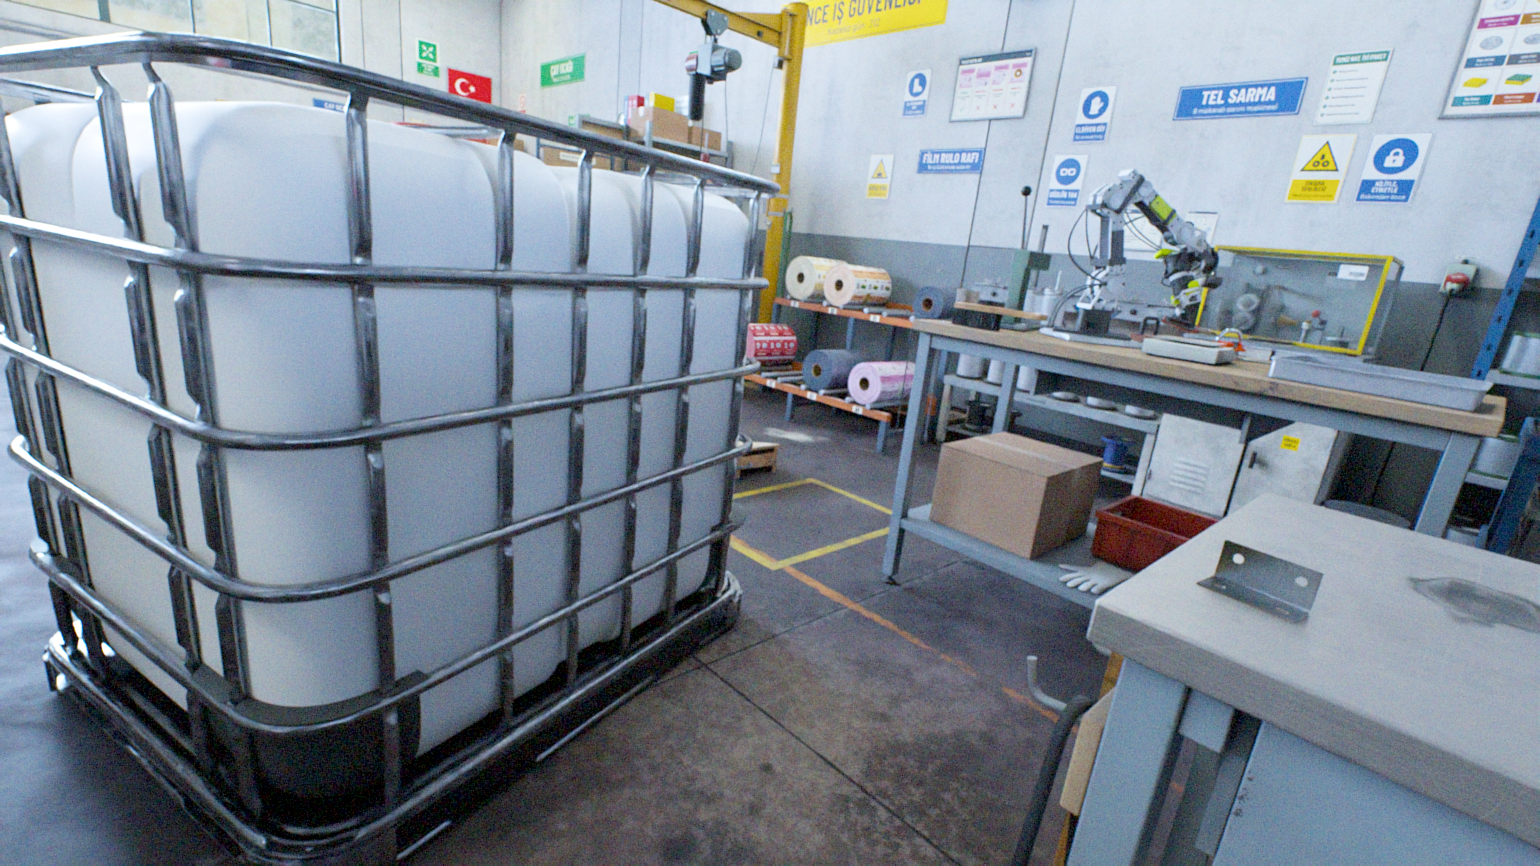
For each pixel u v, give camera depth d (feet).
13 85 4.117
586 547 4.587
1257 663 1.285
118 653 4.330
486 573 3.907
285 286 2.787
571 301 4.007
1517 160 9.055
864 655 6.249
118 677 4.354
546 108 27.362
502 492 3.812
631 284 4.232
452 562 3.690
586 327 4.036
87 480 3.894
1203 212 11.670
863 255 16.938
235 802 3.633
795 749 4.969
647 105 20.966
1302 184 10.678
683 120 18.544
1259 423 5.396
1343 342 9.269
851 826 4.347
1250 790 1.361
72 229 3.103
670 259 4.665
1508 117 9.068
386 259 3.030
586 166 3.784
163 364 3.108
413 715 3.682
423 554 3.429
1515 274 8.199
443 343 3.357
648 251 4.346
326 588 3.064
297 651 3.214
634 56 22.766
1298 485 9.385
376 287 3.020
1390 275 9.409
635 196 4.406
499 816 4.138
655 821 4.224
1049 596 7.820
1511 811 1.049
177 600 3.386
